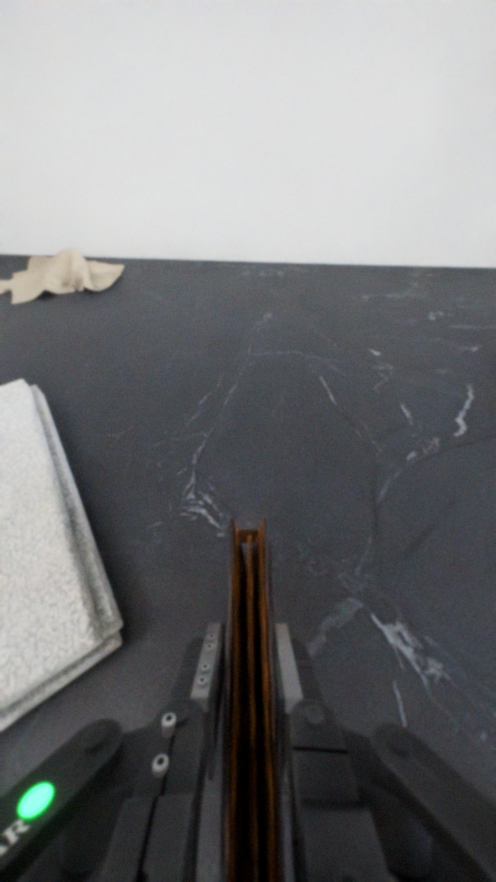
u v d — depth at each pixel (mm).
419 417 290
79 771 58
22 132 430
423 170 437
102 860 58
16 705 144
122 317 414
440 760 60
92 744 62
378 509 226
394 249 522
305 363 347
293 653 99
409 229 497
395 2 330
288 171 446
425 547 208
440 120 397
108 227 519
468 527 218
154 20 348
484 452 263
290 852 125
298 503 229
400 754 61
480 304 444
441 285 487
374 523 219
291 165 441
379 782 60
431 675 163
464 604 185
